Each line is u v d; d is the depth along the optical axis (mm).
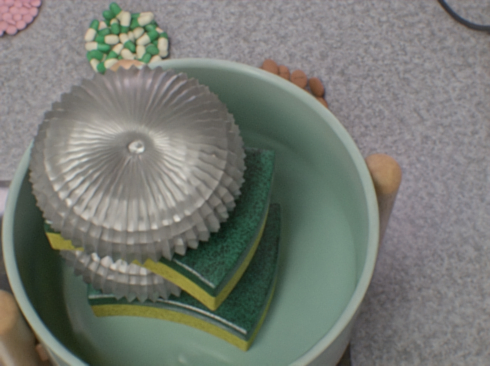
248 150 456
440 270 645
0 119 693
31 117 693
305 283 526
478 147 684
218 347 511
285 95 504
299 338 513
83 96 427
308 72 710
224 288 439
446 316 632
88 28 708
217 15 731
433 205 665
